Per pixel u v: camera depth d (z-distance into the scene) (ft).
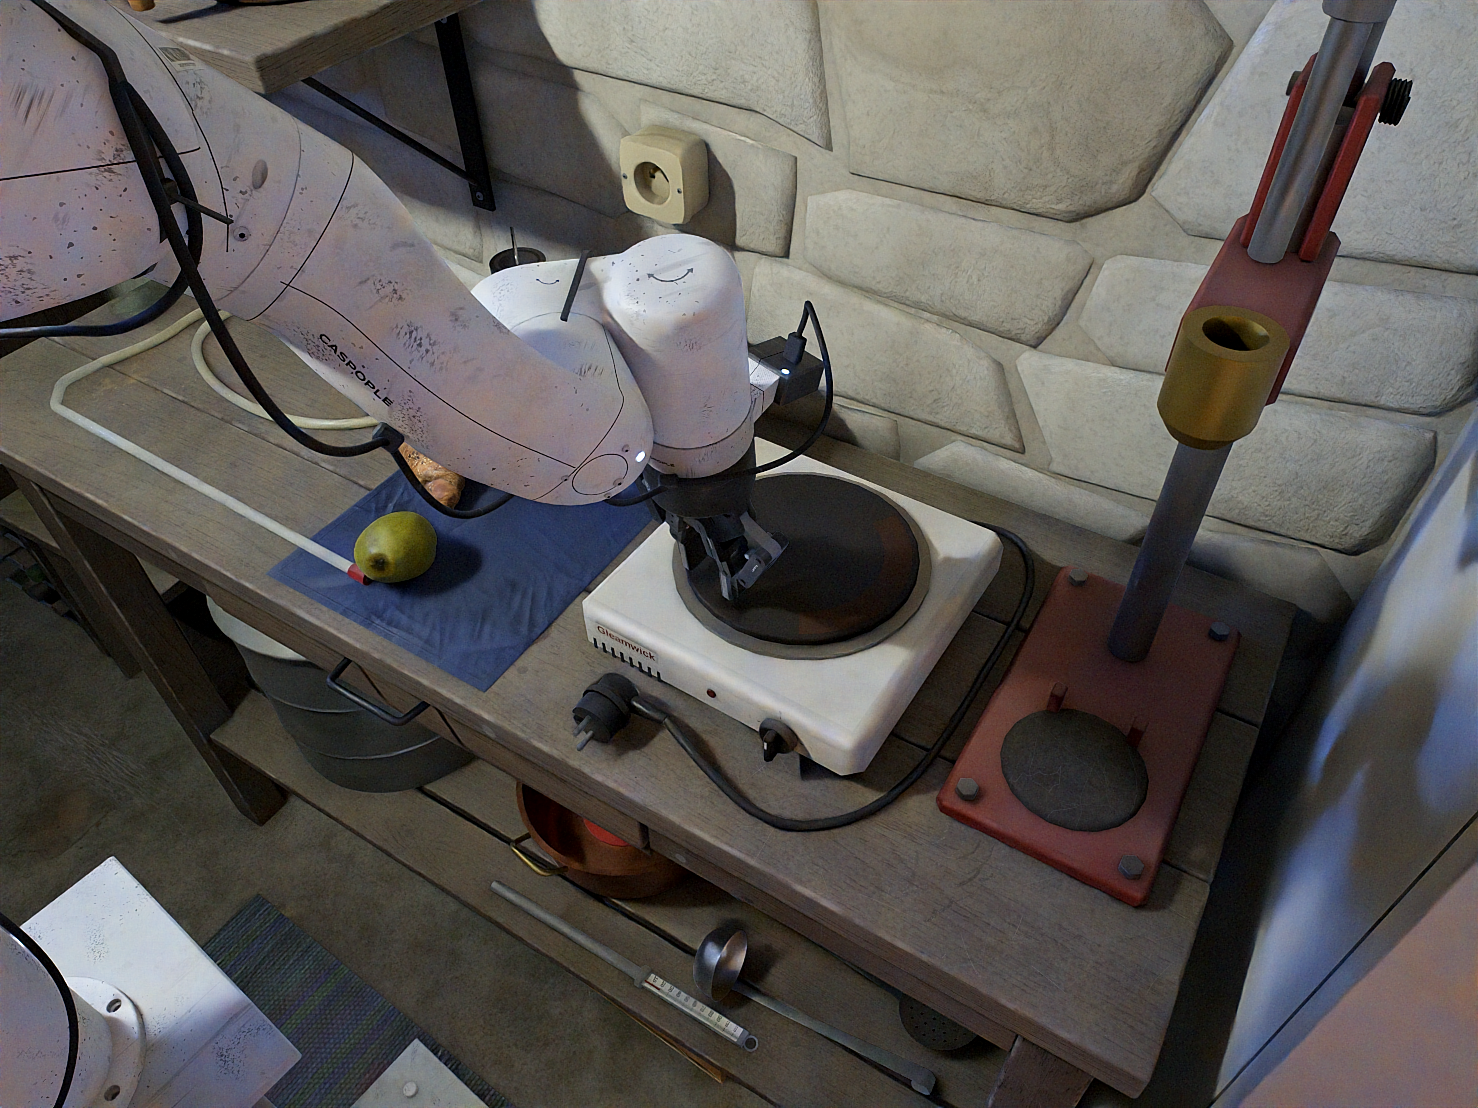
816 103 2.745
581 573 2.993
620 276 1.788
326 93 2.913
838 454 3.359
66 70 0.947
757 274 3.213
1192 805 2.434
